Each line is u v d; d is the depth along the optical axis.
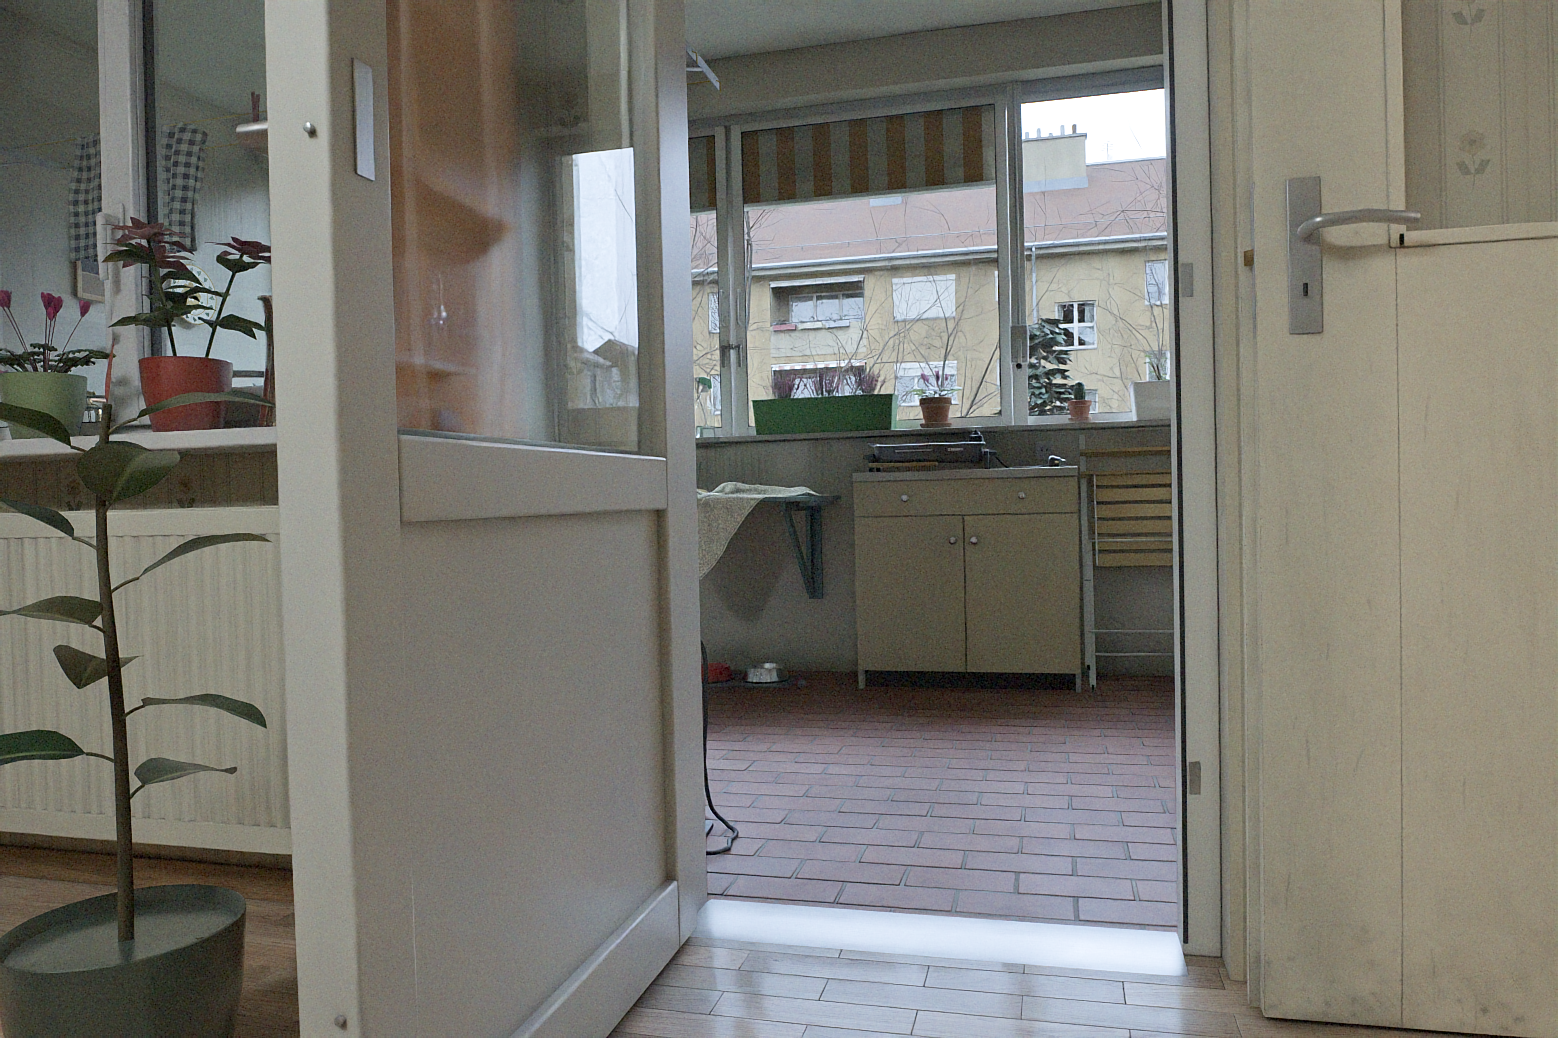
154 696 1.828
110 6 2.045
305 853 0.890
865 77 4.211
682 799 1.657
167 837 1.825
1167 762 2.738
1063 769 2.697
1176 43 1.564
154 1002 1.141
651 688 1.587
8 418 1.137
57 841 2.039
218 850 1.943
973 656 3.785
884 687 3.921
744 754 2.944
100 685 1.853
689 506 1.799
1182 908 1.596
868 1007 1.461
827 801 2.471
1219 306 1.515
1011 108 4.172
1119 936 1.660
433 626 1.031
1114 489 3.926
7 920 1.831
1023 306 4.181
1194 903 1.590
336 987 0.886
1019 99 4.163
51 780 1.887
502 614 1.162
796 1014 1.446
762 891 1.907
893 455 3.854
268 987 1.558
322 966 0.889
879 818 2.332
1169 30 1.563
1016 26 4.061
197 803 1.808
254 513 1.761
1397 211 1.269
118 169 2.049
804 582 4.206
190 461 1.936
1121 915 1.757
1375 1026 1.367
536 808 1.229
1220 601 1.559
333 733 0.880
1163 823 2.237
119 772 1.226
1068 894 1.856
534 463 1.202
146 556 1.821
